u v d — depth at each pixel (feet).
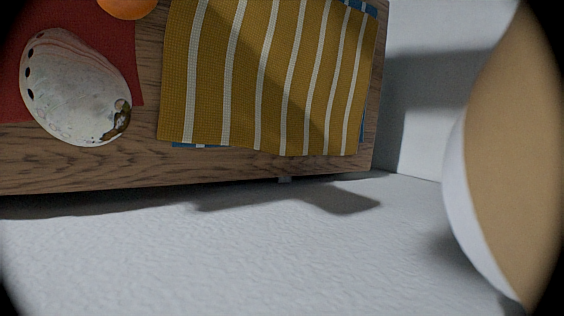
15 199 0.864
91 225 0.766
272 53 1.210
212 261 0.655
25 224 0.696
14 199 0.862
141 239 0.724
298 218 1.006
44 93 0.677
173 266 0.613
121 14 0.746
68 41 0.732
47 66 0.674
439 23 1.907
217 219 0.926
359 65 1.584
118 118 0.842
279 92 1.274
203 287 0.548
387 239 0.877
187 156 1.076
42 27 0.701
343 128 1.600
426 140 2.053
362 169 1.827
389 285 0.608
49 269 0.519
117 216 0.858
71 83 0.711
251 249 0.735
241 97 1.154
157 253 0.662
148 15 0.888
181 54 0.965
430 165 2.032
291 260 0.695
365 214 1.120
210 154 1.135
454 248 0.829
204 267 0.624
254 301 0.521
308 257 0.718
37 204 0.857
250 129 1.196
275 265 0.664
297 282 0.599
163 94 0.956
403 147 2.216
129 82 0.895
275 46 1.212
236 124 1.158
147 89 0.939
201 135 1.071
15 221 0.699
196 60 1.006
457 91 1.841
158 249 0.682
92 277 0.524
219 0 1.014
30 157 0.753
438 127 1.971
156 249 0.681
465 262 0.733
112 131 0.842
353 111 1.625
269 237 0.821
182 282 0.556
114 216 0.855
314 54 1.362
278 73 1.251
